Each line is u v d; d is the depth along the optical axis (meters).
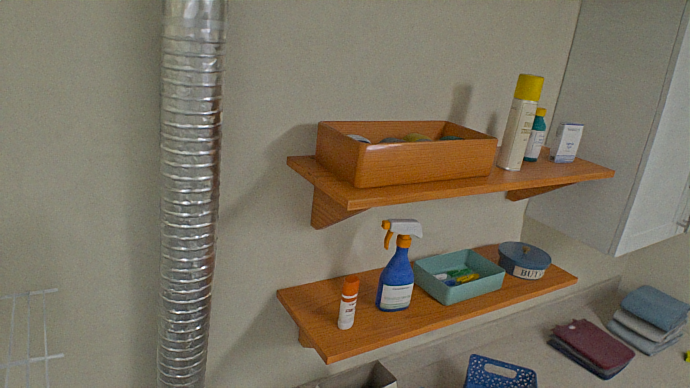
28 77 0.662
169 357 0.876
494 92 1.203
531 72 1.250
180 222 0.775
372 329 0.976
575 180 1.102
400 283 1.015
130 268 0.868
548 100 1.334
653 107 1.118
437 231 1.298
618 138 1.208
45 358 0.627
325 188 0.819
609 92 1.215
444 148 0.884
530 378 1.374
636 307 1.713
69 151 0.736
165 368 0.888
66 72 0.690
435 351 1.489
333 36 0.905
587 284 1.954
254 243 0.992
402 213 1.197
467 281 1.203
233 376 1.105
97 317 0.868
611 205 1.243
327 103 0.955
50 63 0.672
